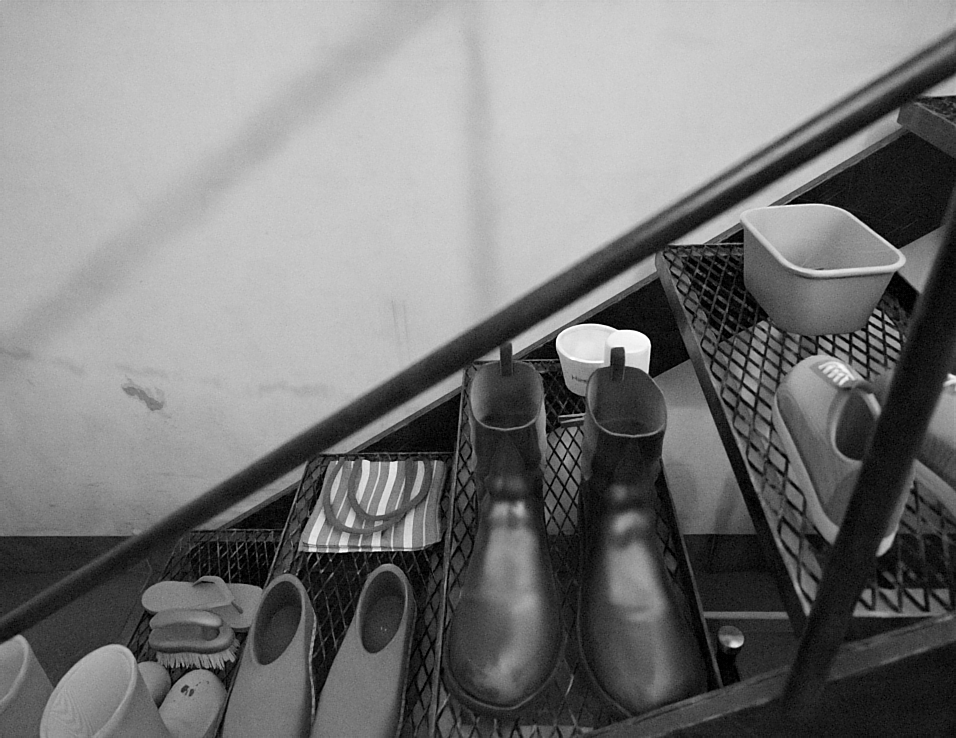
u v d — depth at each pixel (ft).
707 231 3.266
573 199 3.204
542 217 3.258
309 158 3.145
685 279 2.892
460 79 2.932
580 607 2.234
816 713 1.742
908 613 1.551
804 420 1.861
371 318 3.599
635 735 1.770
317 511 3.505
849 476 1.617
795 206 2.723
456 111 3.005
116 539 4.624
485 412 2.487
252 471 1.221
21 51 2.937
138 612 4.531
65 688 2.422
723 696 1.702
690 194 0.927
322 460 3.861
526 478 2.223
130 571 4.815
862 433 1.785
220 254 3.428
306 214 3.295
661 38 2.816
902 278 2.629
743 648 4.124
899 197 2.973
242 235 3.367
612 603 2.098
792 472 4.072
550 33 2.821
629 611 2.068
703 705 1.717
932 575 4.481
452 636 2.112
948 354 1.014
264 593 2.906
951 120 2.505
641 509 2.162
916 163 2.890
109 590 4.685
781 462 4.033
